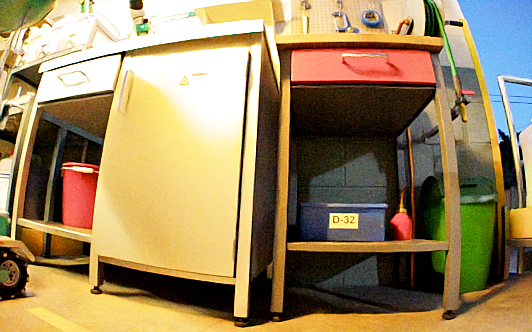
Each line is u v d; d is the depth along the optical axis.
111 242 0.718
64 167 1.016
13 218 0.846
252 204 0.685
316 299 0.904
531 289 0.615
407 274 1.078
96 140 1.436
